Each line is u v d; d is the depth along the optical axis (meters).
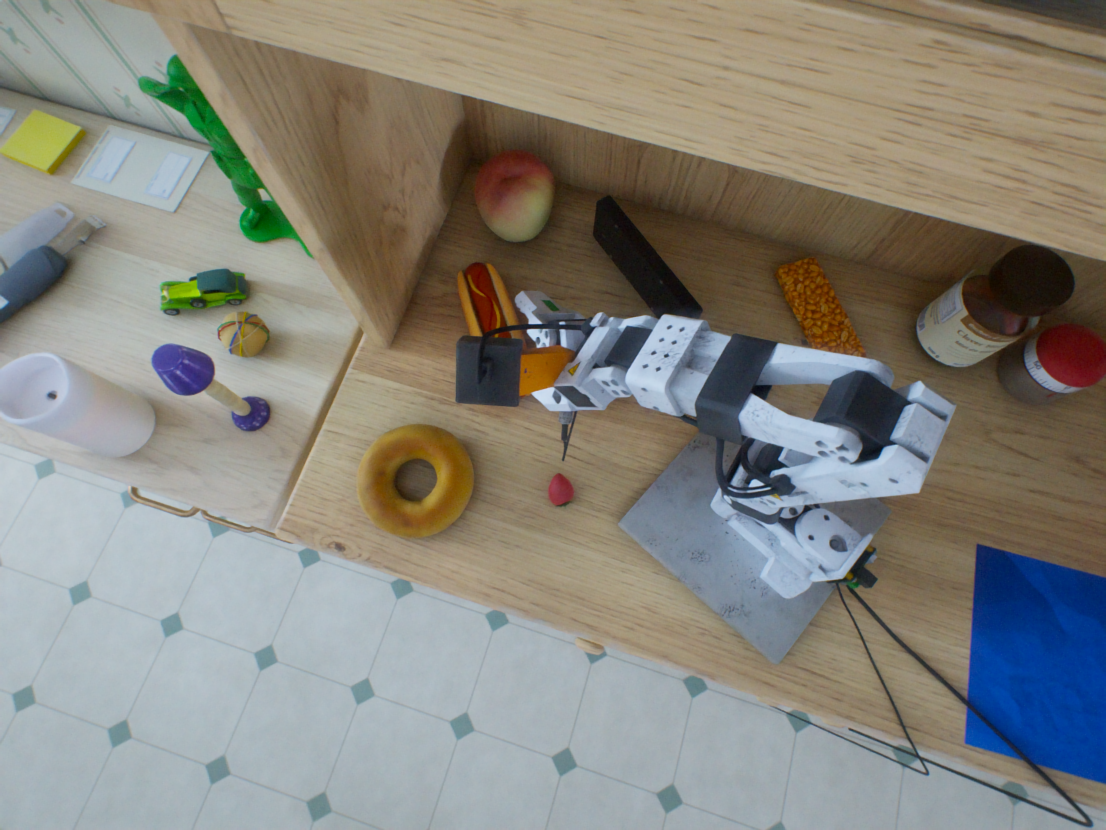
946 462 0.555
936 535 0.535
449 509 0.507
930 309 0.562
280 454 0.674
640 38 0.177
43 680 1.282
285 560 1.360
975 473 0.552
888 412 0.289
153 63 0.681
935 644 0.508
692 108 0.194
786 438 0.307
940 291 0.608
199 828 1.204
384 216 0.490
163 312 0.713
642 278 0.574
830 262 0.616
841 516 0.527
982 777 1.244
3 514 1.385
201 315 0.724
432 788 1.229
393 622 1.323
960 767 1.249
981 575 0.524
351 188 0.427
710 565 0.513
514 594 0.516
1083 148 0.167
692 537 0.520
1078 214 0.187
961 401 0.573
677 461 0.540
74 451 0.673
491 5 0.182
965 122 0.171
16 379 0.581
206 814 1.211
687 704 1.280
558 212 0.631
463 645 1.310
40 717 1.261
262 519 0.652
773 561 0.500
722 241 0.623
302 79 0.341
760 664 0.502
